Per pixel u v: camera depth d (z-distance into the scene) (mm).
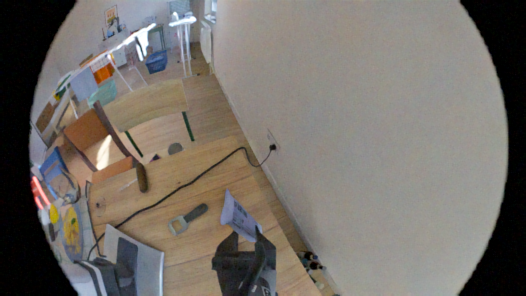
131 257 168
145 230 237
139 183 279
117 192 260
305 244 906
